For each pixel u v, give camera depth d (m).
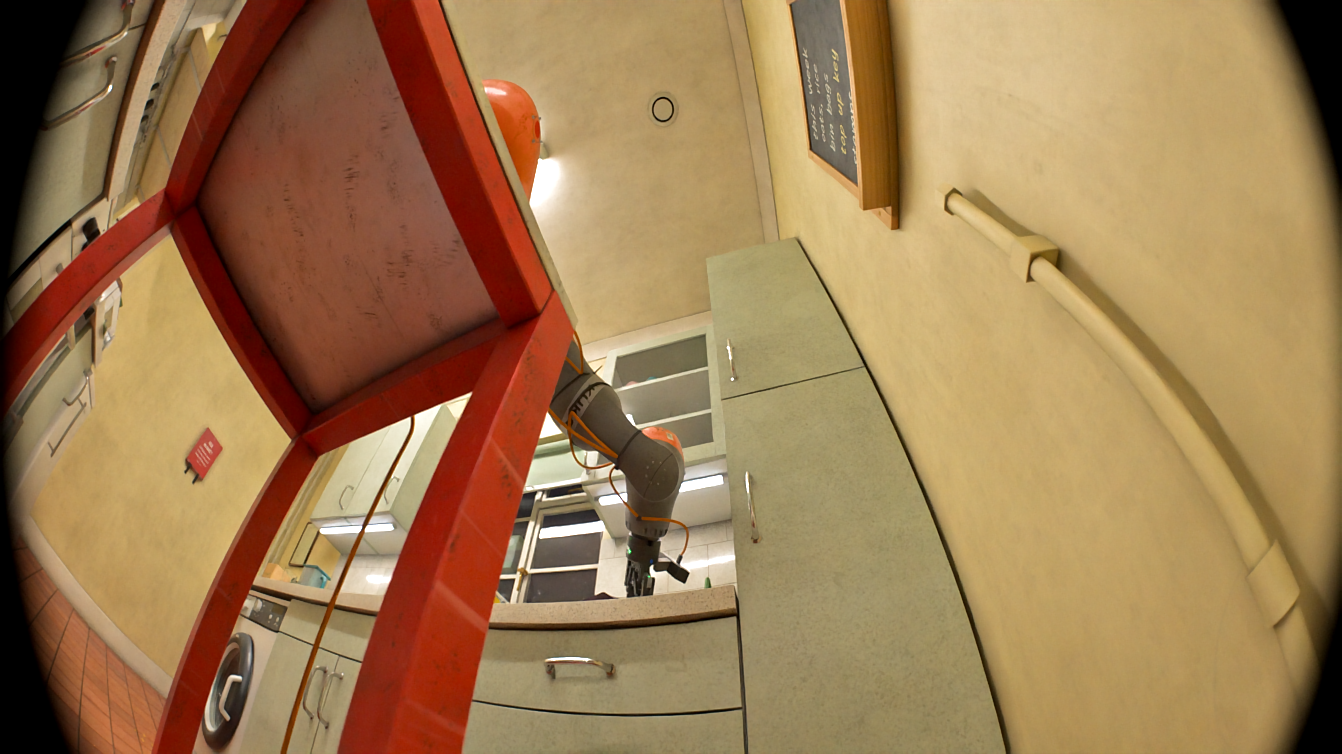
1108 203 0.181
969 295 0.445
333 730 0.567
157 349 1.102
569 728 0.559
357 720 0.098
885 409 0.848
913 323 0.650
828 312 1.155
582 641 0.671
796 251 1.478
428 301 0.312
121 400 0.783
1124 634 0.181
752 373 1.059
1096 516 0.238
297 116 0.199
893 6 0.405
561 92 1.680
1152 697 0.128
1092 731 0.195
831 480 0.769
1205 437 0.100
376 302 0.308
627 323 2.444
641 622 0.667
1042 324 0.305
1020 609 0.368
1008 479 0.402
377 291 0.302
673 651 0.623
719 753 0.490
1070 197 0.225
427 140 0.204
